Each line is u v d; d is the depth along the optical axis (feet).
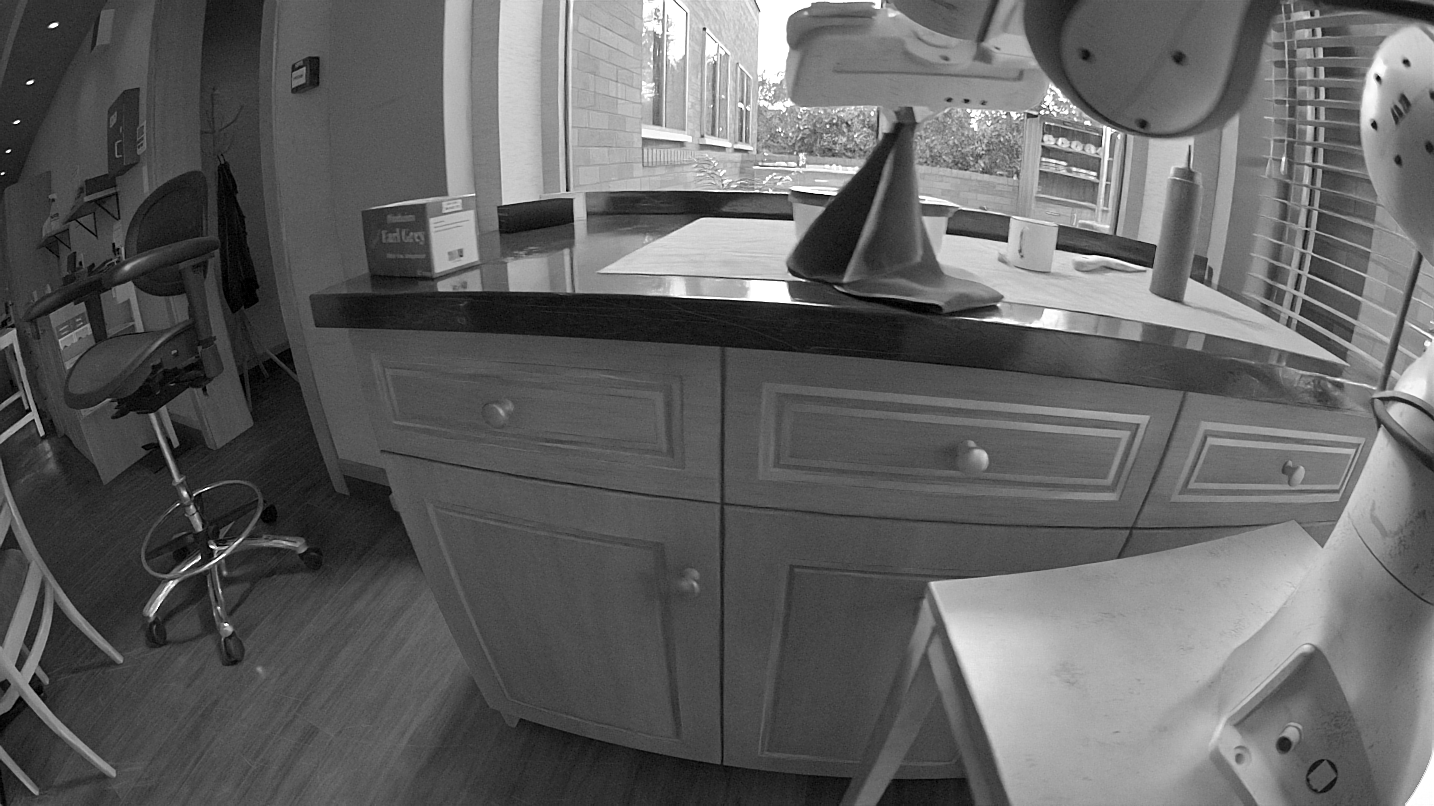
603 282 1.472
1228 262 2.516
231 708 2.281
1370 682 0.309
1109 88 0.472
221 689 2.383
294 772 2.069
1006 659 0.883
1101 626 0.922
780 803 2.526
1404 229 0.270
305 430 6.192
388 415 1.788
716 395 1.526
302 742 2.303
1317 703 0.402
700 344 1.374
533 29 3.230
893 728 1.235
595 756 2.764
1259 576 0.946
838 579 1.758
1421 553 0.277
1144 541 1.514
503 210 2.534
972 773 0.757
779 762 2.388
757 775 2.708
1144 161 3.037
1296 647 0.489
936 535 1.619
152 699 1.933
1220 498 1.397
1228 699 0.631
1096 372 1.225
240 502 4.515
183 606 2.928
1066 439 1.412
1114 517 1.493
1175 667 0.775
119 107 2.952
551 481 1.781
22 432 4.452
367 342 1.657
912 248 1.325
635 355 1.512
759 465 1.604
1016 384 1.369
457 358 1.617
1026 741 0.708
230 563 3.626
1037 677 0.832
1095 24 0.416
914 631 1.160
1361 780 0.230
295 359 4.277
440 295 1.429
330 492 4.970
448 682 3.110
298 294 3.998
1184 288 1.689
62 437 4.809
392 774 2.334
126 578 2.867
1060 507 1.508
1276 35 1.704
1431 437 0.285
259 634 3.008
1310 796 0.326
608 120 7.499
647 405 1.578
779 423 1.548
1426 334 0.938
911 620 1.798
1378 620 0.338
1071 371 1.238
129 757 1.343
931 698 1.175
